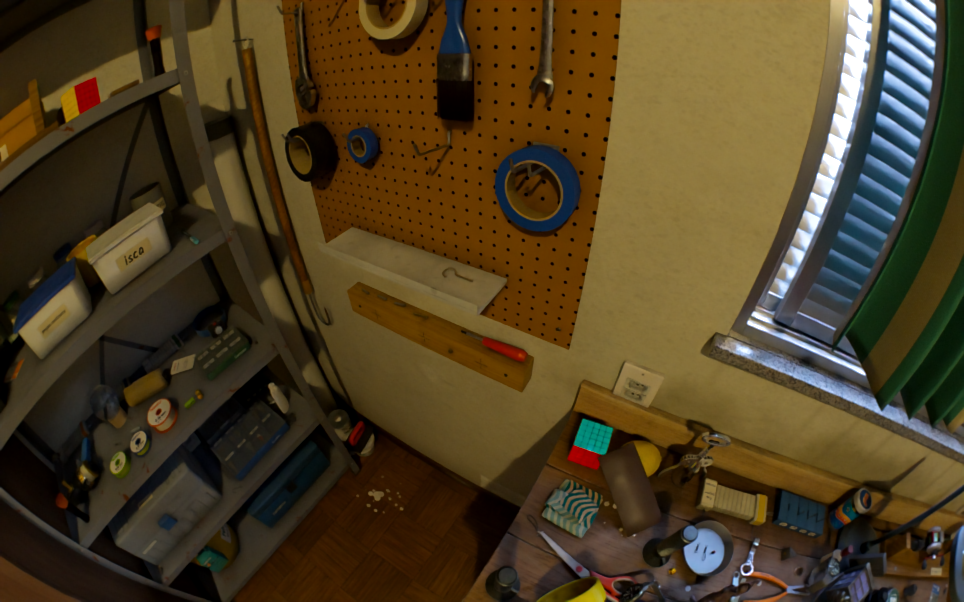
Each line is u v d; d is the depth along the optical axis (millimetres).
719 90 306
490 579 473
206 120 793
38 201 389
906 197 176
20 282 380
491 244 593
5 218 295
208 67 716
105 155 546
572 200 433
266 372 1285
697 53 294
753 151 321
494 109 449
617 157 424
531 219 479
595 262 534
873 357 242
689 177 386
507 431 971
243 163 934
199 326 954
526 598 454
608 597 434
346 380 1450
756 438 532
